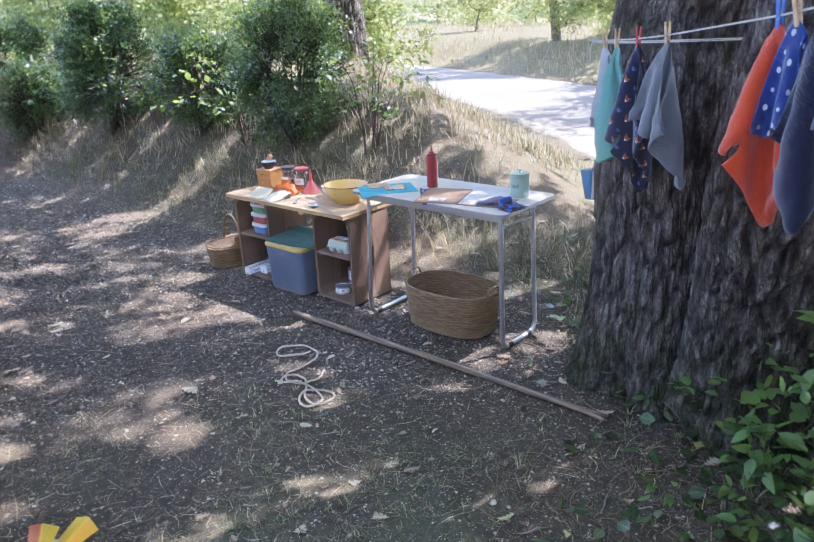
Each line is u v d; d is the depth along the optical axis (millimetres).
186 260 4861
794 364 2118
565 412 2834
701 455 2526
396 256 4592
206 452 2668
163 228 5657
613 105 2552
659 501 2302
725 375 2429
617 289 2845
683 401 2640
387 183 3685
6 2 11038
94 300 4220
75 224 5880
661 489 2359
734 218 2152
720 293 2302
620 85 2395
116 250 5149
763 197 1747
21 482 2539
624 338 2850
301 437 2740
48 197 6865
